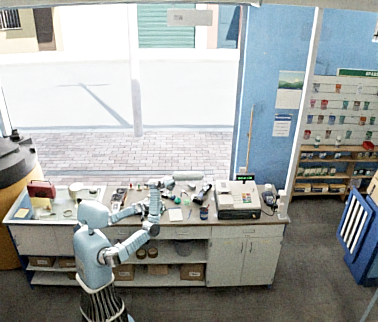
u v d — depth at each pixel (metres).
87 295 2.134
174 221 2.691
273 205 2.850
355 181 4.392
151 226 2.086
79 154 5.512
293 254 3.616
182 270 3.093
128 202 2.897
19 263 3.334
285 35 3.440
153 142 5.922
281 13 3.318
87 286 2.108
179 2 3.126
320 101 3.829
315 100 3.797
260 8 3.288
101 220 1.911
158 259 3.002
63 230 2.736
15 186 3.008
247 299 3.102
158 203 2.148
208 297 3.123
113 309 2.250
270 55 3.552
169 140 6.000
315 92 3.714
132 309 2.985
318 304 3.033
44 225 2.638
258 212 2.675
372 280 3.135
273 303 3.057
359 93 3.761
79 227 2.137
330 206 4.374
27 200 3.076
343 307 2.992
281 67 3.626
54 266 3.032
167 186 2.395
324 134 4.061
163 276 3.206
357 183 4.407
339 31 3.421
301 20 3.358
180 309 3.000
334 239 3.817
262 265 2.995
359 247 3.184
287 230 3.963
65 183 4.759
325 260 3.530
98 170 5.079
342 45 3.502
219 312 2.976
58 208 4.254
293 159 2.441
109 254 1.904
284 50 3.526
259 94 3.787
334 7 1.801
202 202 2.817
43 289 3.132
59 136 6.100
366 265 3.067
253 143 4.119
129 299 3.083
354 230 3.282
